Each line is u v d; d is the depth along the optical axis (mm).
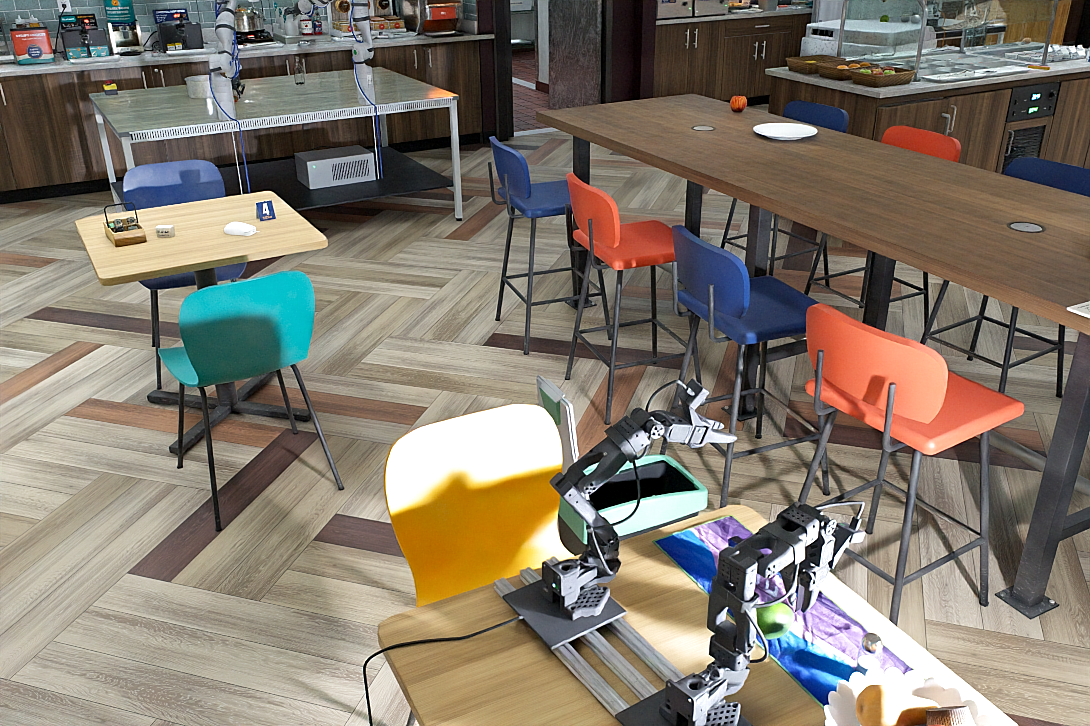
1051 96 5789
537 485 2136
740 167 3491
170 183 4095
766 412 3720
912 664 1453
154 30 7097
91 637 2615
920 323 4480
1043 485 2541
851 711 1337
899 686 1362
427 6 7333
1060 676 2445
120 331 4500
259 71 6856
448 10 7438
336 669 2496
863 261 5254
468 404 3806
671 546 1724
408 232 5807
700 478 3300
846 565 2861
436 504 2039
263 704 2389
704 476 3312
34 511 3165
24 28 6278
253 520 3105
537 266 5240
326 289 4962
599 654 1469
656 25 8328
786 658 1465
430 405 3802
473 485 2074
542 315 4618
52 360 4220
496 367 4107
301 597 2757
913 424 2312
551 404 2220
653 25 8244
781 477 3300
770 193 3178
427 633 1527
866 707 1293
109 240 3347
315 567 2881
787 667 1449
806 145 3791
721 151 3716
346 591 2778
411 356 4216
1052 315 2308
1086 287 2384
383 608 2710
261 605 2727
